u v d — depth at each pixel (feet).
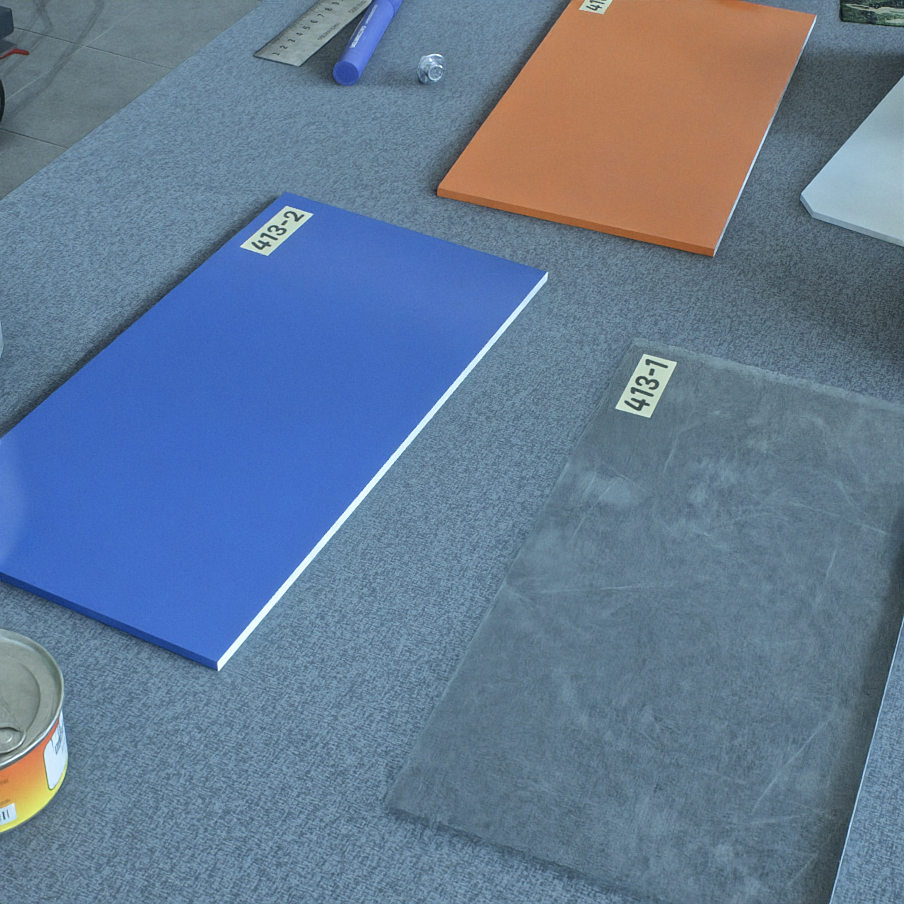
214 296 2.609
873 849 1.864
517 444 2.387
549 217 2.854
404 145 3.036
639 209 2.869
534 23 3.451
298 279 2.656
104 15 9.747
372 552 2.200
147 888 1.781
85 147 2.978
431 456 2.358
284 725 1.964
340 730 1.962
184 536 2.183
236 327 2.548
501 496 2.298
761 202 2.937
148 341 2.510
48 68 9.207
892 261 2.807
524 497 2.299
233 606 2.088
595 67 3.274
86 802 1.865
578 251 2.787
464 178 2.922
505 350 2.562
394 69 3.264
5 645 1.891
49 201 2.833
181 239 2.761
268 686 2.010
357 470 2.301
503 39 3.388
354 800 1.884
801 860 1.848
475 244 2.790
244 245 2.724
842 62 3.377
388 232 2.776
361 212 2.851
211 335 2.529
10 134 8.631
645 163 2.992
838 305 2.698
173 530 2.191
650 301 2.682
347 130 3.069
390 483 2.309
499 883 1.806
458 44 3.361
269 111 3.111
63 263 2.691
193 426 2.359
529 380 2.505
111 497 2.235
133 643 2.054
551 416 2.440
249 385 2.438
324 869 1.810
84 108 8.878
